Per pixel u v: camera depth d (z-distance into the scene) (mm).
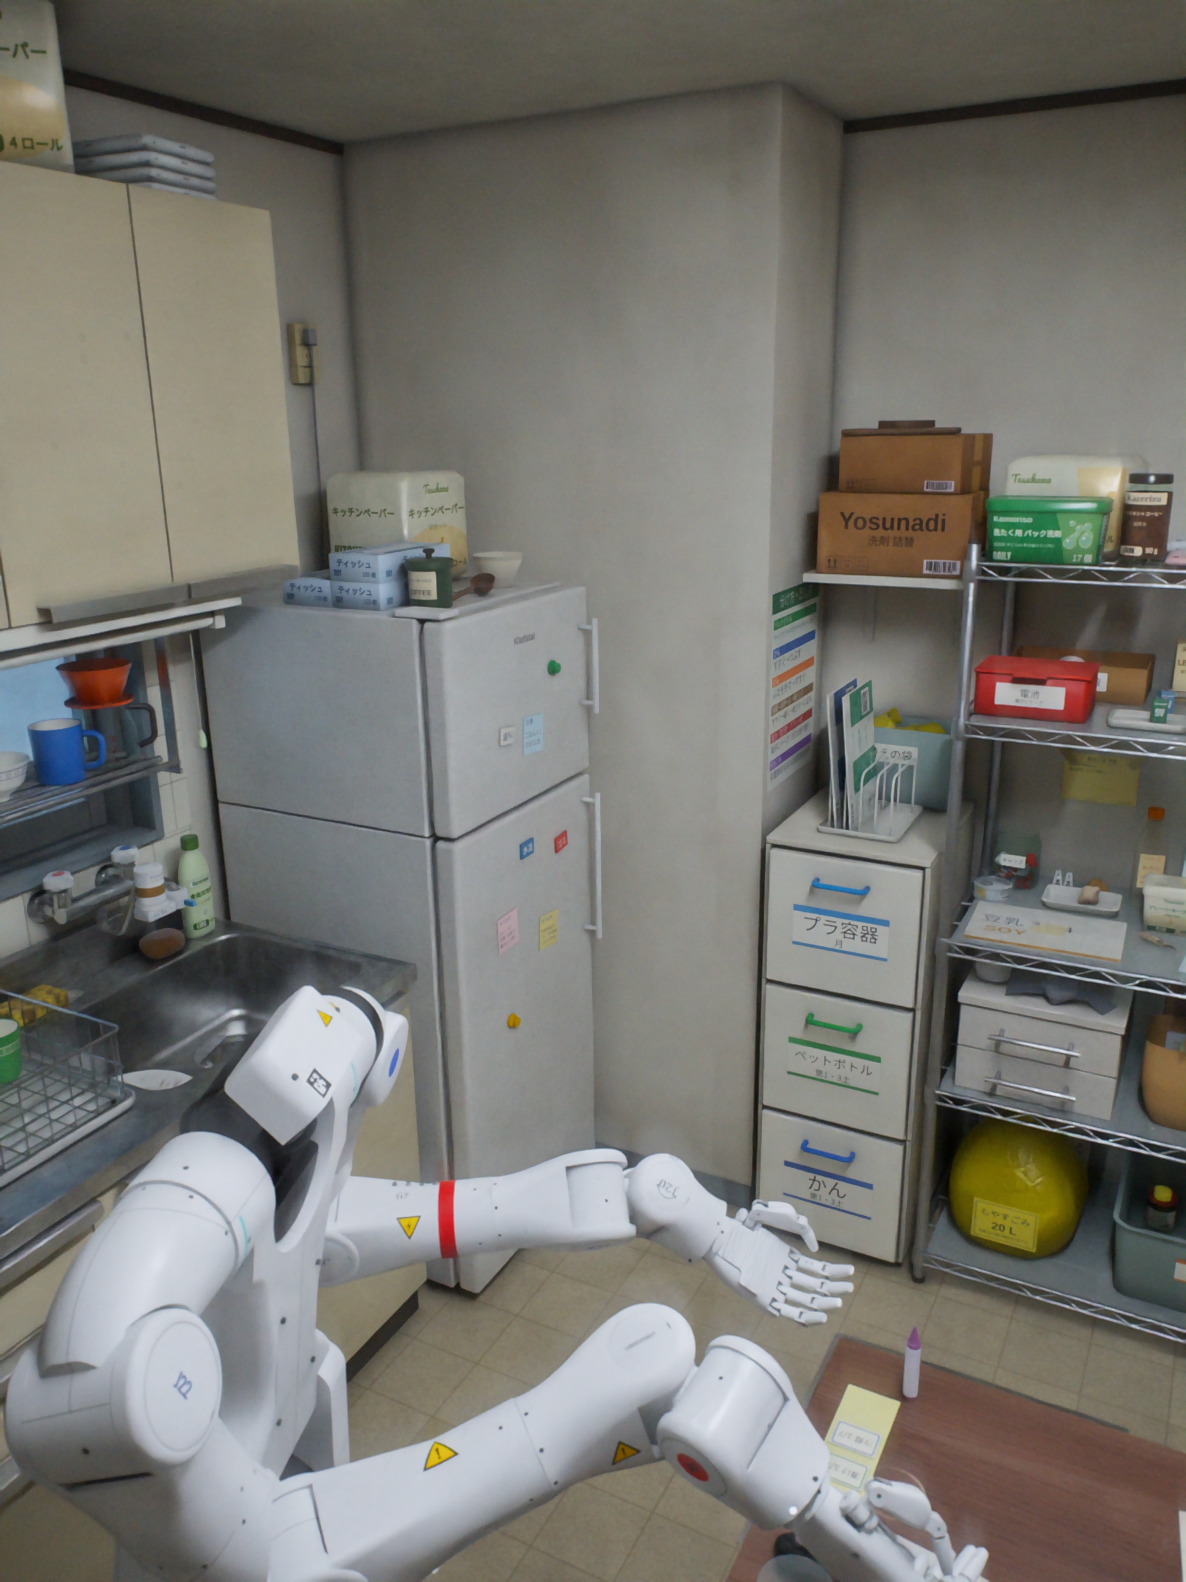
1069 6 1800
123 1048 2265
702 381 2407
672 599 2562
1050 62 2094
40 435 1698
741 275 2316
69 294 1710
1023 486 2247
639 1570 1993
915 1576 939
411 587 2259
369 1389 2371
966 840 2693
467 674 2223
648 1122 2963
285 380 2592
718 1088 2840
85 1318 784
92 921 2324
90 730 1956
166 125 2242
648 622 2603
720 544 2480
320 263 2640
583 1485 2152
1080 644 2567
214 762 2499
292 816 2439
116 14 1769
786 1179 2727
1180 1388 2343
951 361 2537
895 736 2669
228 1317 981
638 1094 2954
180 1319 807
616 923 2850
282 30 1854
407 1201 1346
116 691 2007
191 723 2481
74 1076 1917
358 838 2369
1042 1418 1390
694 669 2582
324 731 2337
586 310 2480
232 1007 2497
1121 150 2299
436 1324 2537
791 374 2420
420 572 2238
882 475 2438
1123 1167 2599
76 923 2289
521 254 2514
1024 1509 1276
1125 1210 2612
